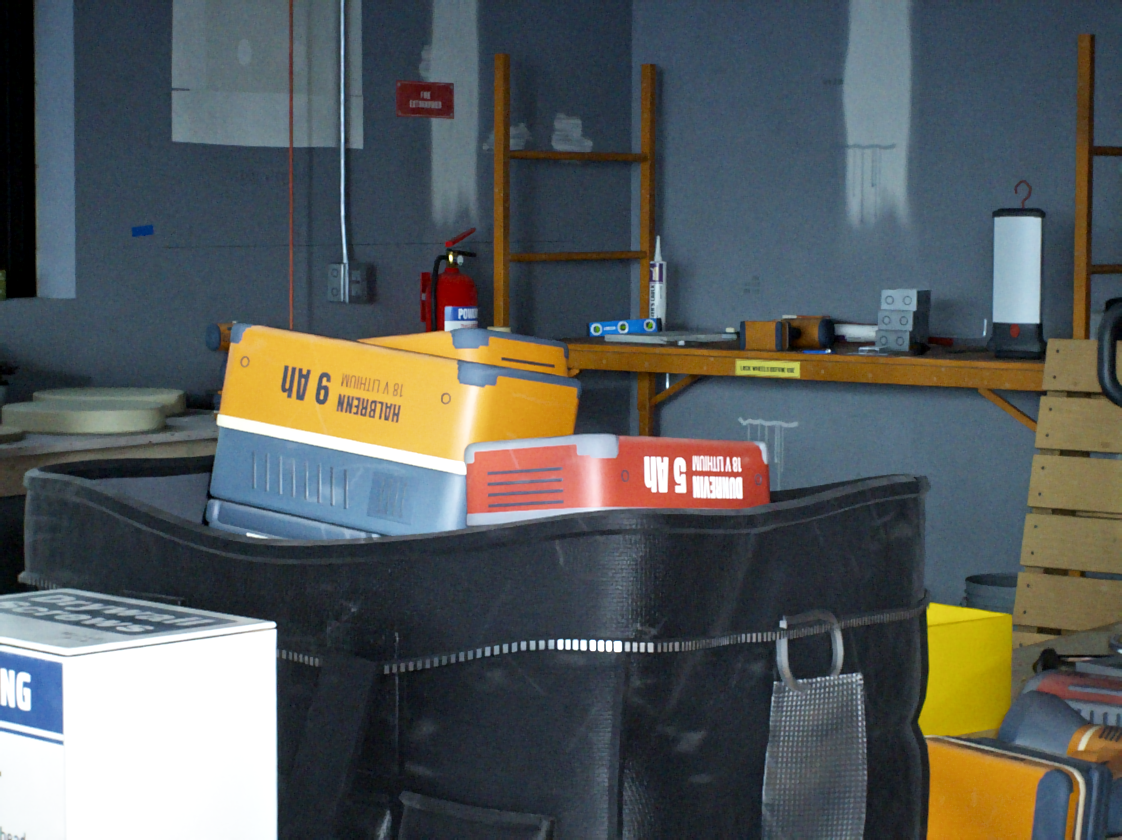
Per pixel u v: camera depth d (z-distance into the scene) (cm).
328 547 116.0
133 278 713.4
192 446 633.0
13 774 97.8
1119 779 172.7
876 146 827.8
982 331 810.6
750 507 114.0
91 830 96.5
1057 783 164.2
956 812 168.3
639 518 109.0
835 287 838.9
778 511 114.8
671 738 112.0
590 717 110.3
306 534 127.3
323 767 114.3
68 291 699.4
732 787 114.2
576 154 830.5
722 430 865.7
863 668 119.9
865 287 832.8
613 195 873.6
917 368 726.6
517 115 833.9
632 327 830.2
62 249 699.9
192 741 99.4
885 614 119.7
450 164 810.4
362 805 115.5
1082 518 482.2
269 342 128.3
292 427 127.2
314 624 117.2
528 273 841.7
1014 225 727.4
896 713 122.2
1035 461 489.2
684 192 869.0
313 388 126.7
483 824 111.4
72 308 697.5
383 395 124.5
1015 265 727.9
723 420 865.3
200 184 730.7
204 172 731.7
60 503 129.8
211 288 735.8
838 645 117.5
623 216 878.3
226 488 129.2
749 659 114.3
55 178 699.9
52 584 129.0
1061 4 789.9
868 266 831.8
